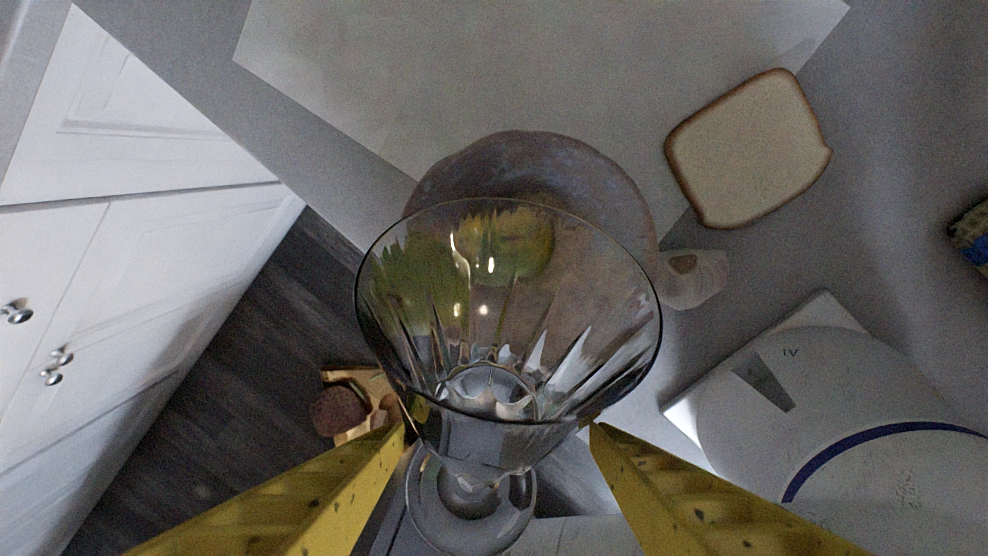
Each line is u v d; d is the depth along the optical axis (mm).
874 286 354
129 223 708
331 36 340
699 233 357
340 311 1460
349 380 1548
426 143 358
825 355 326
